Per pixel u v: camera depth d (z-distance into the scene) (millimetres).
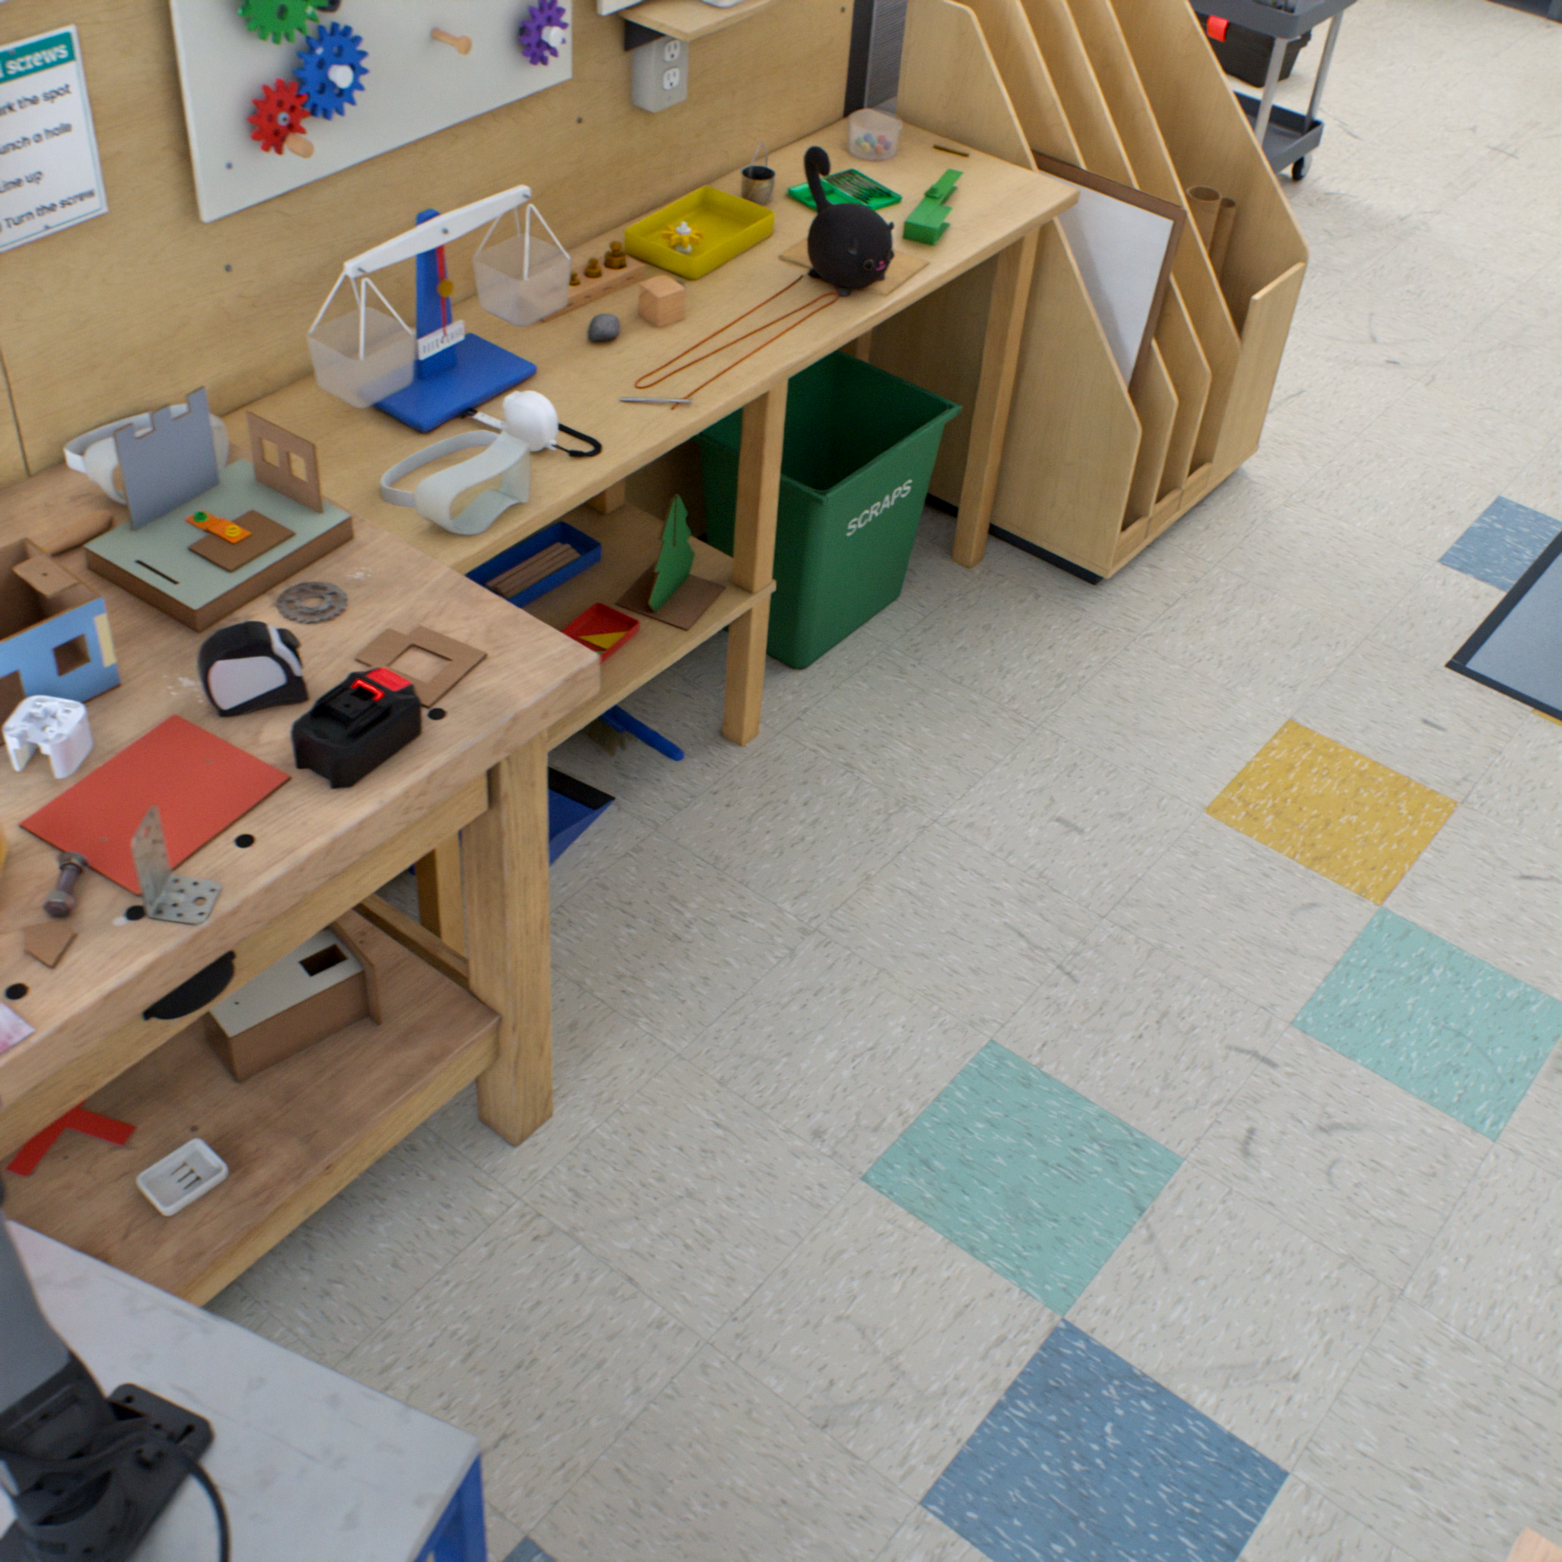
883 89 3412
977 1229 2368
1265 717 3161
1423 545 3576
